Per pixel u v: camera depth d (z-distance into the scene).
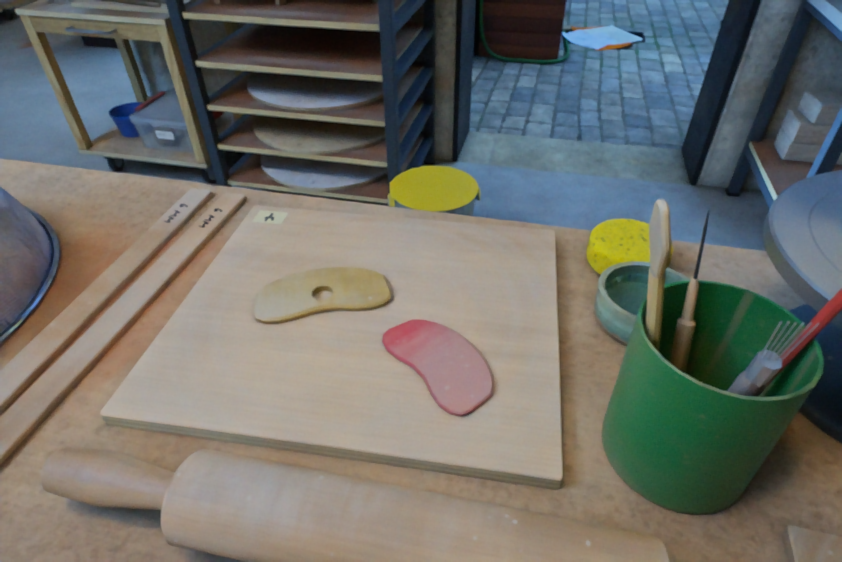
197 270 0.503
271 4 1.651
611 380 0.399
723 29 1.996
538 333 0.419
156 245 0.523
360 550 0.266
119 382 0.403
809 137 1.746
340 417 0.362
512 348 0.408
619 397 0.323
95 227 0.558
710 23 3.736
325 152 1.782
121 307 0.457
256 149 1.826
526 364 0.396
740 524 0.318
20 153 2.392
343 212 0.574
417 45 1.787
